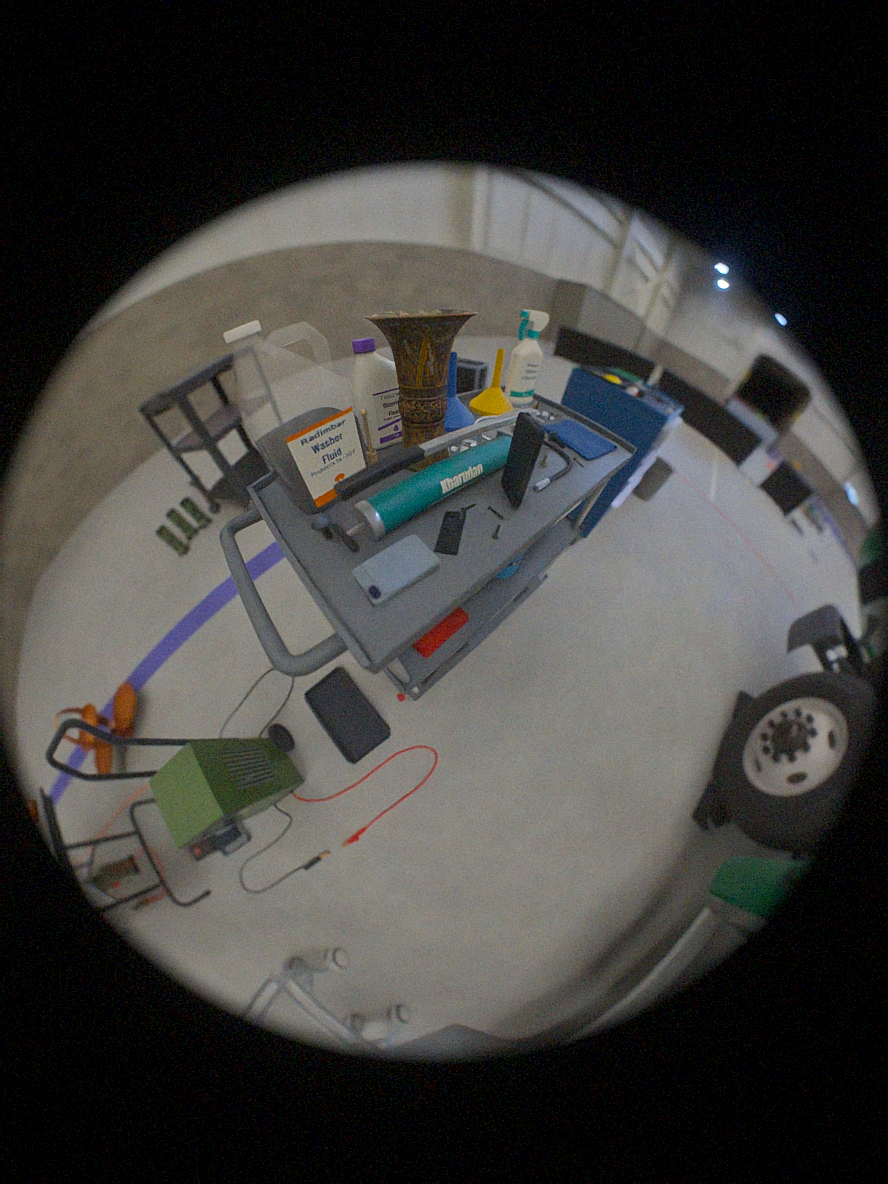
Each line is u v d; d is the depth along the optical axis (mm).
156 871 416
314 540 345
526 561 756
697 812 739
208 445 959
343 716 1038
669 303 6360
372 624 293
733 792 607
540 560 760
